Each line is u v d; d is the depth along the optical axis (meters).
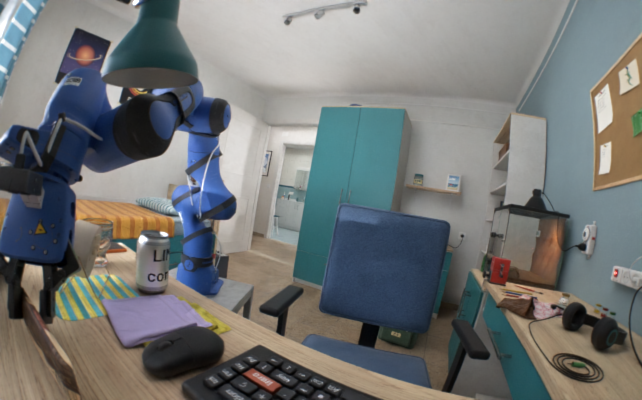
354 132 2.689
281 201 7.695
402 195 3.021
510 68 1.853
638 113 0.468
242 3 1.722
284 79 3.229
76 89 0.240
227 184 3.358
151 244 0.408
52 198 0.210
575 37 0.878
